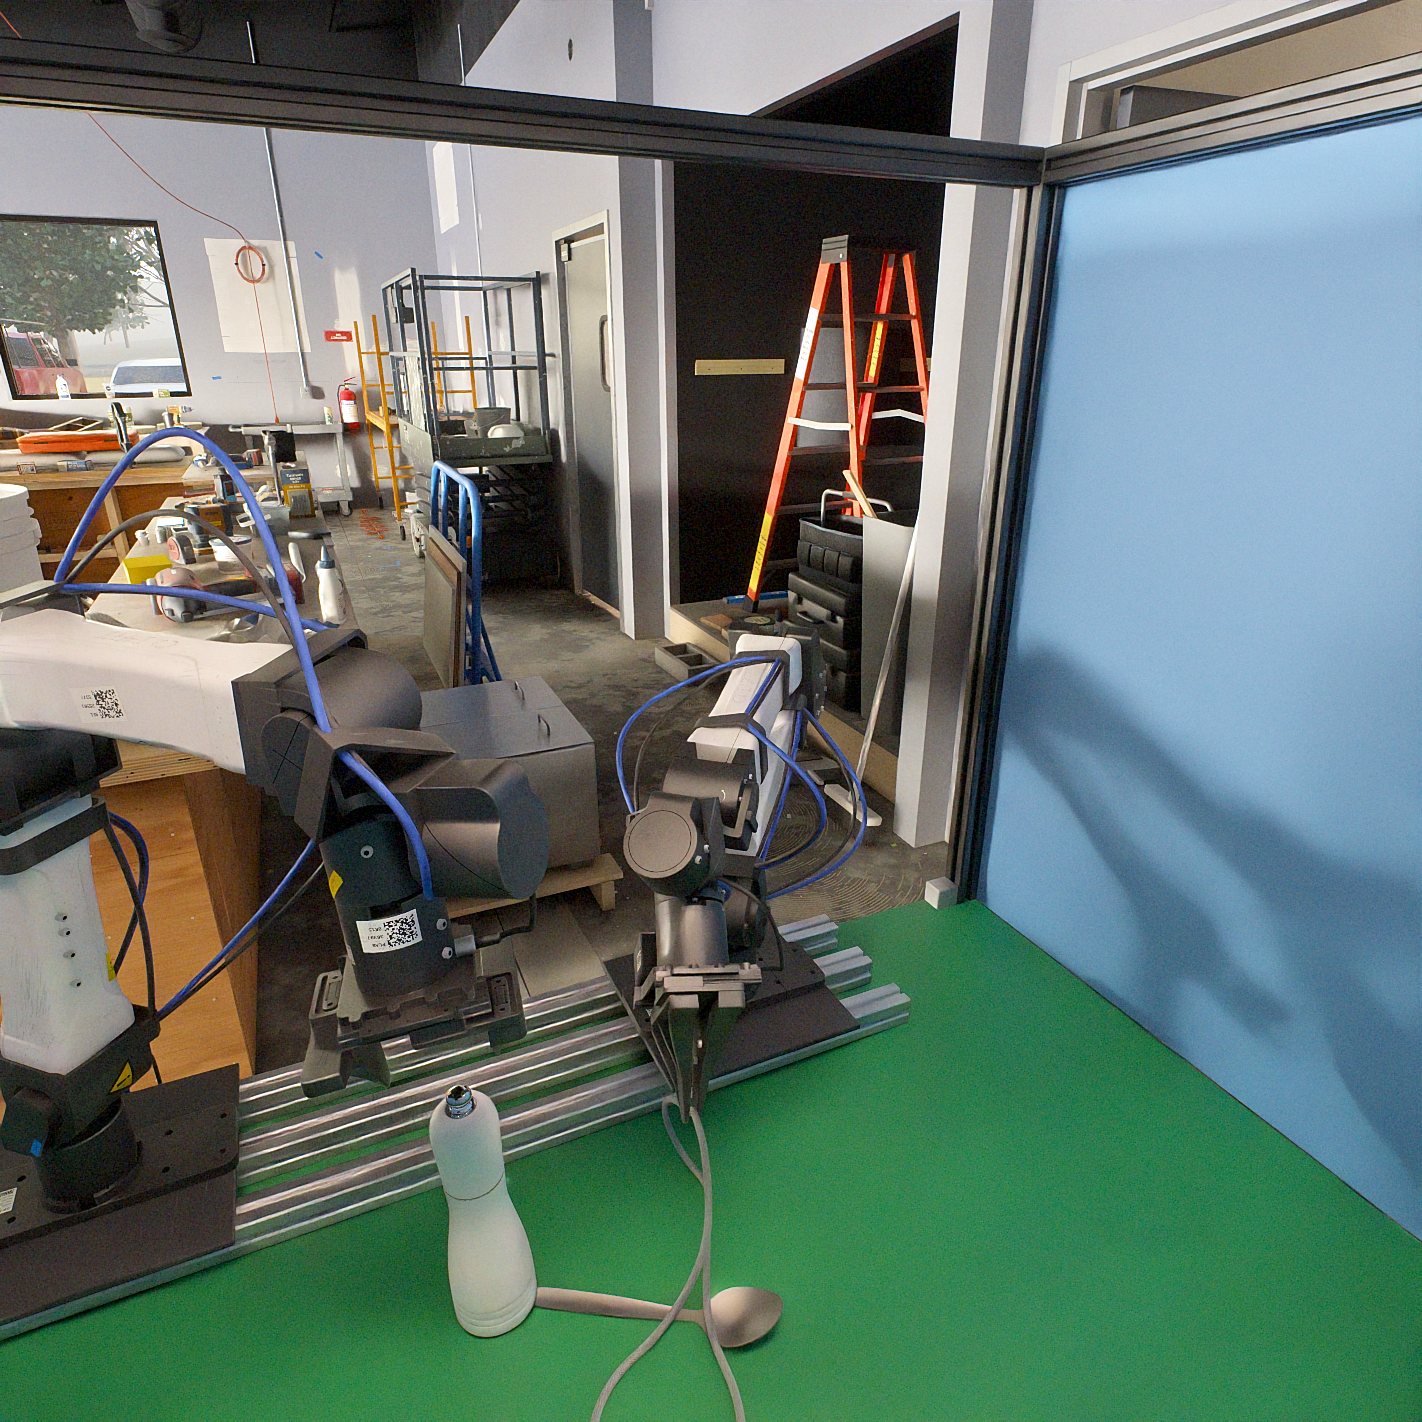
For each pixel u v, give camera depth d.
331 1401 0.596
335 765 0.451
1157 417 0.796
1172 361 0.775
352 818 0.473
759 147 0.718
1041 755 0.991
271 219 8.118
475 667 3.243
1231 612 0.761
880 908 2.621
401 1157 0.743
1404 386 0.620
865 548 3.209
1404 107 0.570
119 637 0.500
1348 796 0.697
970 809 1.074
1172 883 0.859
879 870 2.811
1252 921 0.789
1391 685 0.657
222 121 0.591
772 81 3.224
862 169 0.760
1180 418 0.776
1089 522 0.882
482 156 6.498
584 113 0.659
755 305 4.586
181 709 0.474
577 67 4.476
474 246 7.179
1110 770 0.906
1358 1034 0.719
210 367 8.304
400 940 0.494
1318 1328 0.638
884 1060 0.879
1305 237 0.662
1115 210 0.802
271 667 0.458
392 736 0.467
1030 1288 0.666
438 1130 0.582
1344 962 0.720
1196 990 0.854
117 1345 0.630
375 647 3.843
